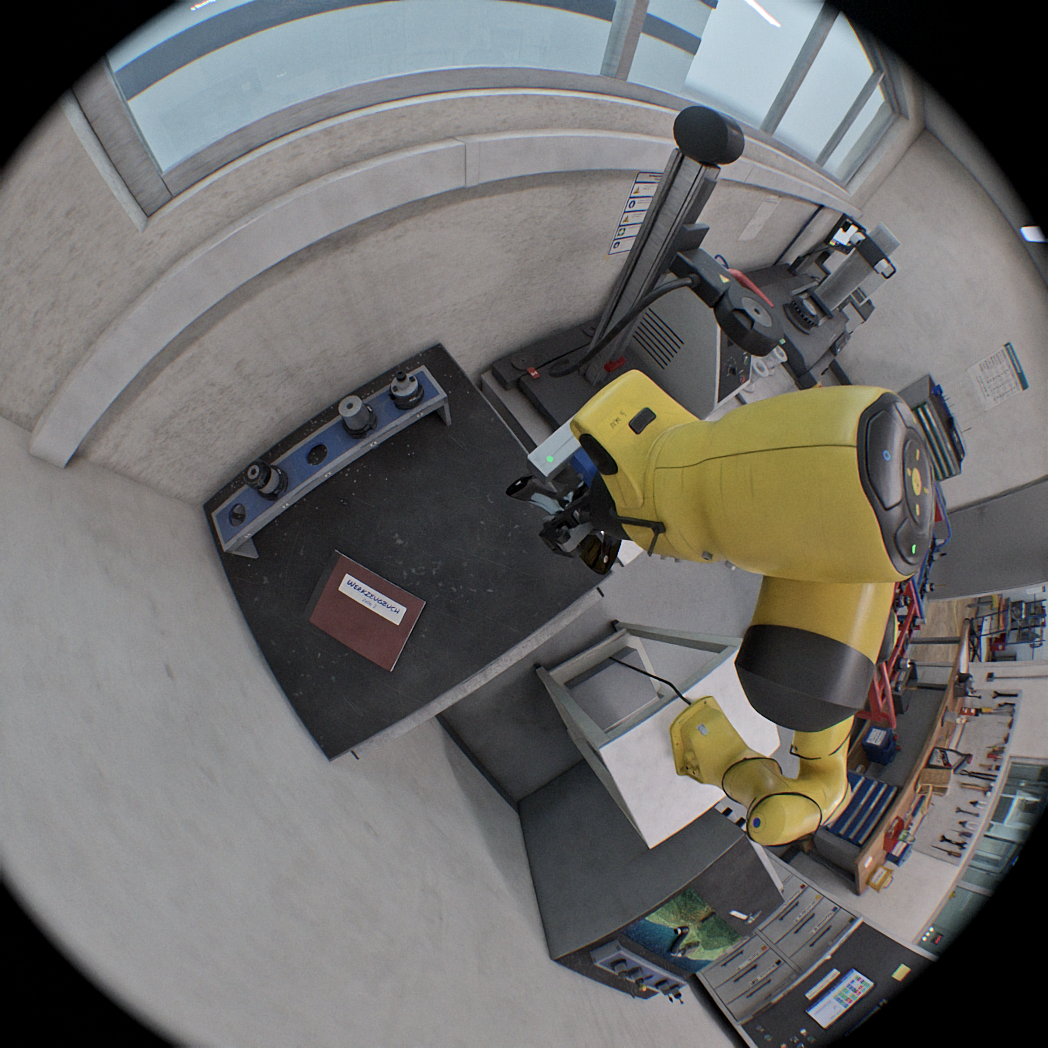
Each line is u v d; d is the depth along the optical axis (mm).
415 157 275
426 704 590
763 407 113
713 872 504
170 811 181
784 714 130
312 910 229
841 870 704
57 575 184
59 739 94
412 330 665
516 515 672
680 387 928
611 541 405
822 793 279
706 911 462
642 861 671
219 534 514
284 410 617
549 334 1010
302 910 217
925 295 847
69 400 187
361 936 240
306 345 518
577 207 541
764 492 106
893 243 488
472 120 270
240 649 540
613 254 759
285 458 552
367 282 482
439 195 388
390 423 577
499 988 260
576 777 1343
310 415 689
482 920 463
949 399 1078
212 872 164
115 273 156
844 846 697
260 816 307
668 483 169
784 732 1521
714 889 486
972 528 1118
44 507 181
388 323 604
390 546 644
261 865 235
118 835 92
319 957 158
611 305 654
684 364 858
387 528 650
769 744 637
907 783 623
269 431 634
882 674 678
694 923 450
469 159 312
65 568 202
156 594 382
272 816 327
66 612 182
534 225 549
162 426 401
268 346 459
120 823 106
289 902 214
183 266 215
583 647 1590
